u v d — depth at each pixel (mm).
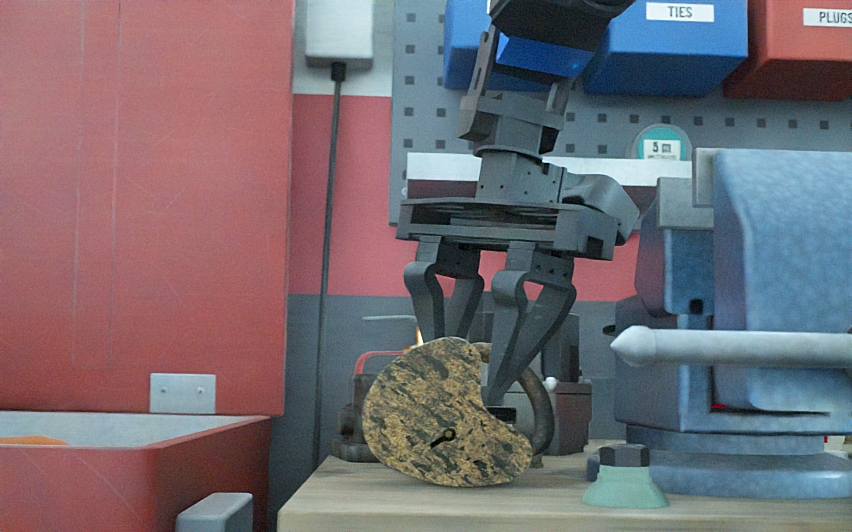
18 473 551
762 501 537
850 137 1196
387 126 1209
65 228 1107
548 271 574
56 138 1108
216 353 1112
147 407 1109
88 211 1107
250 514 695
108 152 1108
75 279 1107
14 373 1103
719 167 487
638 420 654
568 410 879
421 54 1186
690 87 1153
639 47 1039
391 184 1166
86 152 1107
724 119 1192
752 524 466
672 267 570
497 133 603
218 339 1113
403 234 646
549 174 620
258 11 1118
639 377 654
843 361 408
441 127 1177
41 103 1107
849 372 432
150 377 1109
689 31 1044
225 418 1097
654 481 574
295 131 1203
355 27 1170
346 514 458
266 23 1118
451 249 626
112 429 1090
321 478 614
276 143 1117
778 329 438
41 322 1105
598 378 1153
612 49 1039
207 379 1110
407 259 1191
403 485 582
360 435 769
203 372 1112
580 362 1185
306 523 457
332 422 1164
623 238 662
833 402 434
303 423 1163
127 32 1112
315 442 1133
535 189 612
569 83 615
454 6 1037
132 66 1112
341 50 1166
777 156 490
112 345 1108
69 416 1090
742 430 561
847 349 406
